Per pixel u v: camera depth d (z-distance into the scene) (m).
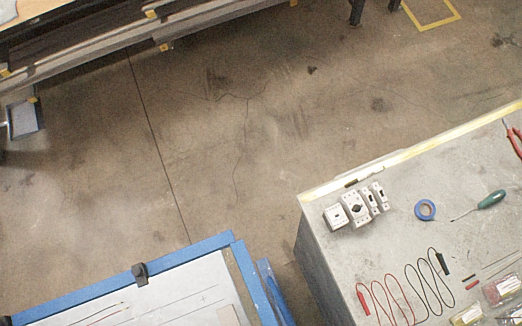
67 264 1.983
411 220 1.168
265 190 2.125
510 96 2.329
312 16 2.538
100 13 2.143
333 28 2.503
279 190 2.125
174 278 1.090
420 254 1.132
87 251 2.008
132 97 2.333
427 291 1.094
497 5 2.594
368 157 2.188
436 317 1.067
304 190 2.124
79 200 2.107
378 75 2.376
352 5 2.381
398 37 2.480
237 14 2.143
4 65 1.767
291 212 2.082
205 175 2.156
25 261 1.985
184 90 2.345
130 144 2.224
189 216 2.076
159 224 2.061
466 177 1.215
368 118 2.273
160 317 1.052
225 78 2.372
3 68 1.761
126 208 2.092
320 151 2.202
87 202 2.103
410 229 1.159
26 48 2.044
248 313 1.903
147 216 2.076
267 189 2.127
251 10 2.179
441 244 1.141
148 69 2.402
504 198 1.189
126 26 2.079
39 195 2.117
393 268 1.119
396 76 2.374
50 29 2.393
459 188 1.202
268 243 2.025
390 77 2.371
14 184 2.141
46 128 2.266
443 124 2.259
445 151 1.246
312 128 2.252
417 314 1.072
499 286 1.065
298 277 1.964
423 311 1.074
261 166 2.173
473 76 2.378
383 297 1.090
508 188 1.200
